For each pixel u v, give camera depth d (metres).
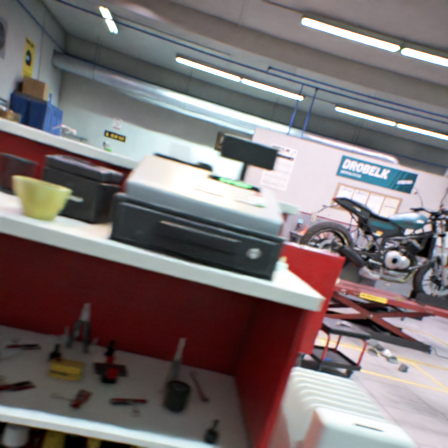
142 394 1.184
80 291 1.382
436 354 4.915
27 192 0.848
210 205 0.883
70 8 7.396
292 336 0.955
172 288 1.392
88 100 9.207
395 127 8.940
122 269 1.370
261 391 1.093
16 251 1.343
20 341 1.316
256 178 6.529
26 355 1.238
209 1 5.574
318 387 1.256
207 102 8.792
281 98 8.895
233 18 5.847
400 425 2.733
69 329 1.411
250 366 1.273
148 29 7.189
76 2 7.038
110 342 1.354
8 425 1.215
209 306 1.413
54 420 0.973
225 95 9.291
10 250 1.341
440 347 5.435
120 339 1.427
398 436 1.062
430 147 9.748
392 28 5.045
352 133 9.594
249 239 0.874
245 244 0.876
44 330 1.408
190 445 1.011
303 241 4.827
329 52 6.084
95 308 1.398
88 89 9.159
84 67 8.500
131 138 9.412
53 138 1.204
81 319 1.329
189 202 0.880
